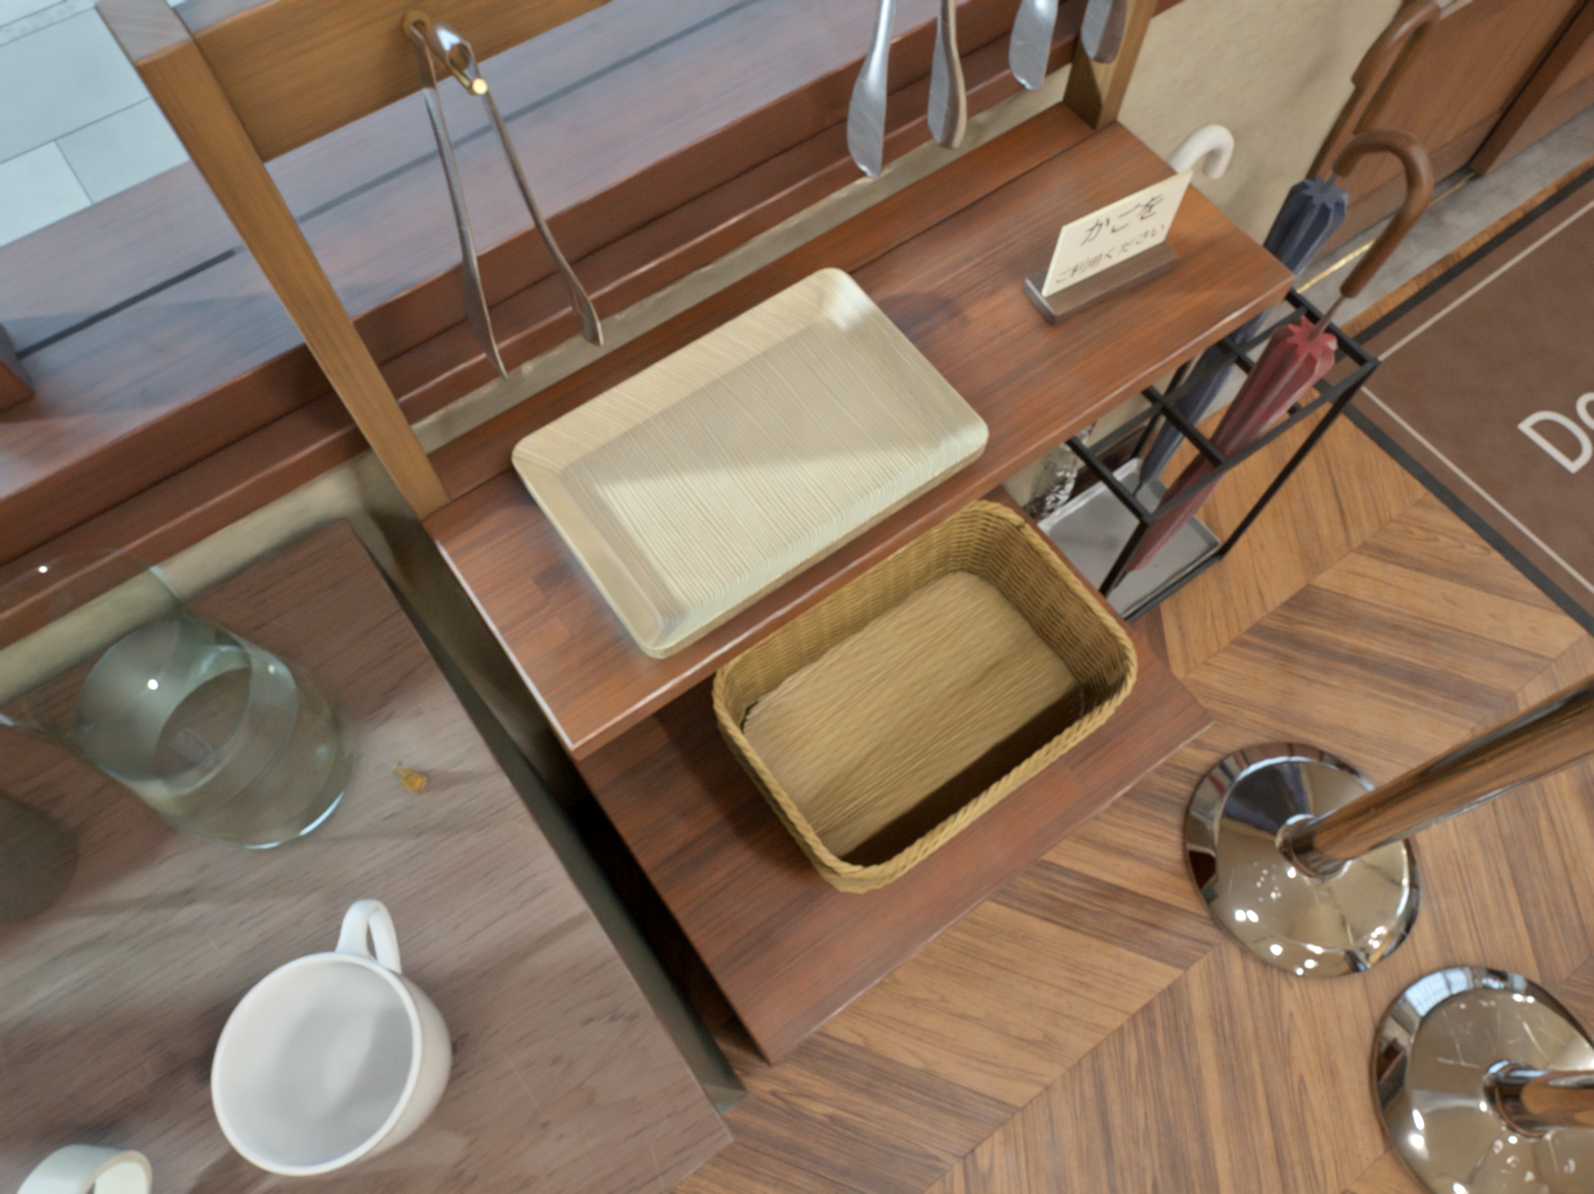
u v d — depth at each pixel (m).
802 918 1.059
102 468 0.581
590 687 0.617
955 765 1.012
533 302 0.662
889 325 0.683
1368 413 1.820
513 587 0.642
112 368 0.592
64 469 0.568
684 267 0.695
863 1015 1.440
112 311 0.607
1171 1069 1.415
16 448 0.571
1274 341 1.115
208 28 0.393
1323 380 1.848
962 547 1.060
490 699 1.086
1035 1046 1.426
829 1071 1.412
